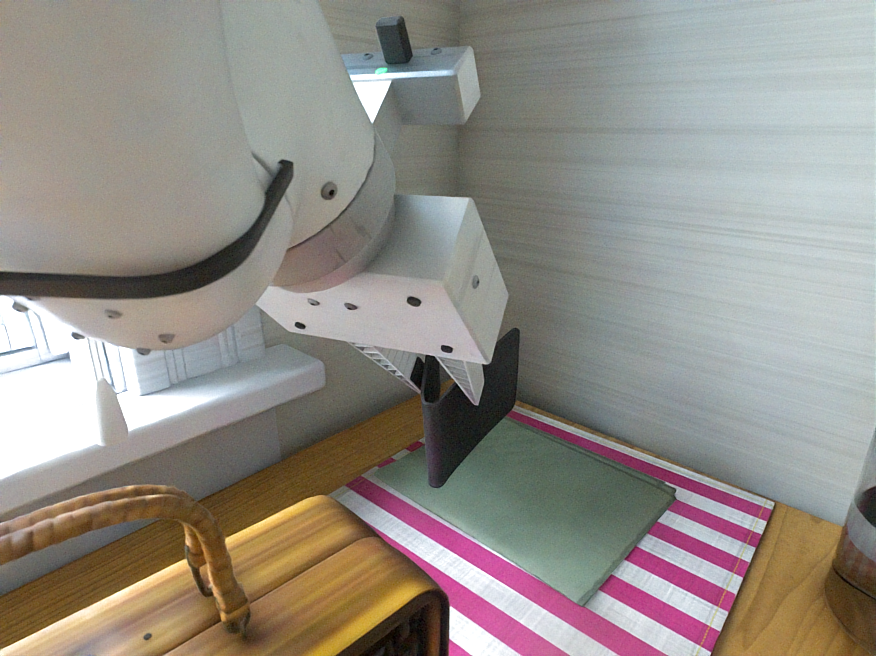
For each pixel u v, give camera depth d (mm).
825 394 464
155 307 121
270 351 516
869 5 386
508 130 608
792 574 404
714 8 449
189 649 162
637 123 513
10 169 78
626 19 496
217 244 110
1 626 357
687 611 368
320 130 162
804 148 432
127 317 124
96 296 101
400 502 472
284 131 143
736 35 443
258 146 134
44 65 66
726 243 487
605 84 524
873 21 387
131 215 91
